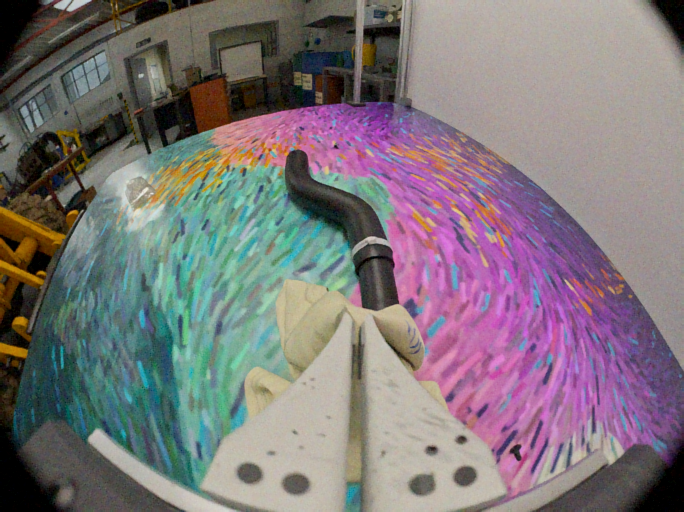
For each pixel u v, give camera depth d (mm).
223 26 2652
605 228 306
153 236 316
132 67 2268
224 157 502
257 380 175
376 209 366
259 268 284
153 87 3802
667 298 137
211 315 234
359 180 421
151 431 123
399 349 140
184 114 2272
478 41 434
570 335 205
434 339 226
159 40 2147
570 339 201
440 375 198
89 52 2068
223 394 175
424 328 235
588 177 323
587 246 332
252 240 315
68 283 220
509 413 156
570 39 191
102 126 4109
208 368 191
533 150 462
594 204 326
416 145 554
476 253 310
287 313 216
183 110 2224
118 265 267
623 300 225
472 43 457
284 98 4341
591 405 126
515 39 325
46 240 494
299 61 2703
